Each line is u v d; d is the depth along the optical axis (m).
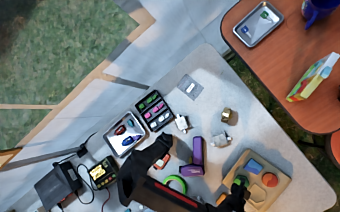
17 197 1.373
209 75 0.839
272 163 0.757
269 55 0.767
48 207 1.012
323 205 0.704
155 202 0.463
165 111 0.894
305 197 0.721
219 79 0.826
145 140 0.927
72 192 0.994
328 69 0.534
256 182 0.759
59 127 0.865
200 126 0.847
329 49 0.706
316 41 0.719
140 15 0.575
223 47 1.313
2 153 0.571
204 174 0.838
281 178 0.729
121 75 0.812
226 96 0.816
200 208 0.494
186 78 0.869
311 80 0.560
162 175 0.897
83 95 0.761
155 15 0.618
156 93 0.909
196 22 0.816
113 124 0.954
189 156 0.860
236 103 0.803
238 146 0.797
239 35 0.795
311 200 0.715
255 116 0.779
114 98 0.958
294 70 0.739
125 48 0.670
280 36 0.756
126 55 0.711
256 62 0.782
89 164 1.024
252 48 0.787
